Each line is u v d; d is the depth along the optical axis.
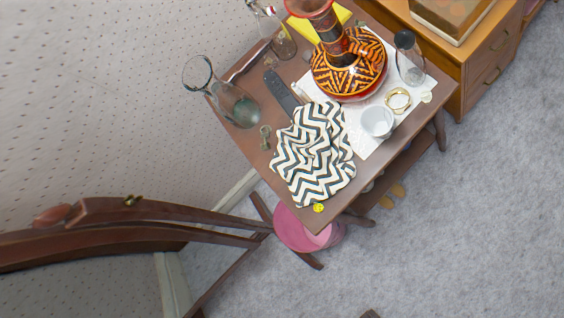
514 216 1.379
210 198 1.248
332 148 0.877
